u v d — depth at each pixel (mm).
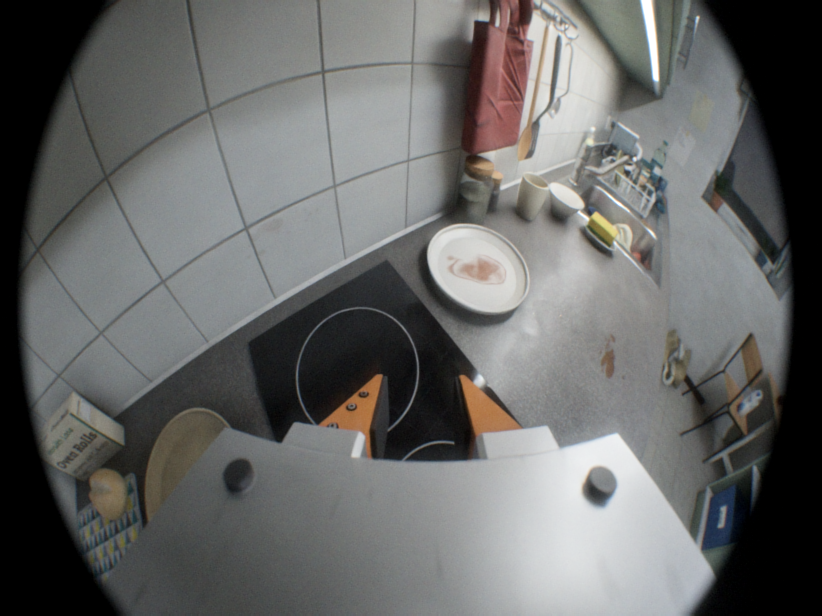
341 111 290
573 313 413
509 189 677
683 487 733
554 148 762
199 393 290
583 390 322
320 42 214
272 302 394
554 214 618
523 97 387
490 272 453
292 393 306
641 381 322
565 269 484
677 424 1003
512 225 563
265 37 173
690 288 1049
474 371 338
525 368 347
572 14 382
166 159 171
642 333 387
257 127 231
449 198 552
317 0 177
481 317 401
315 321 376
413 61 300
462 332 383
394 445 278
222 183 238
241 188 260
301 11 176
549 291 442
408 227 522
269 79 206
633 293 457
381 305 399
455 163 495
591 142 877
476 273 450
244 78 187
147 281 214
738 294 652
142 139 137
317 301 398
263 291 371
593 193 846
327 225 388
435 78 339
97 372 180
